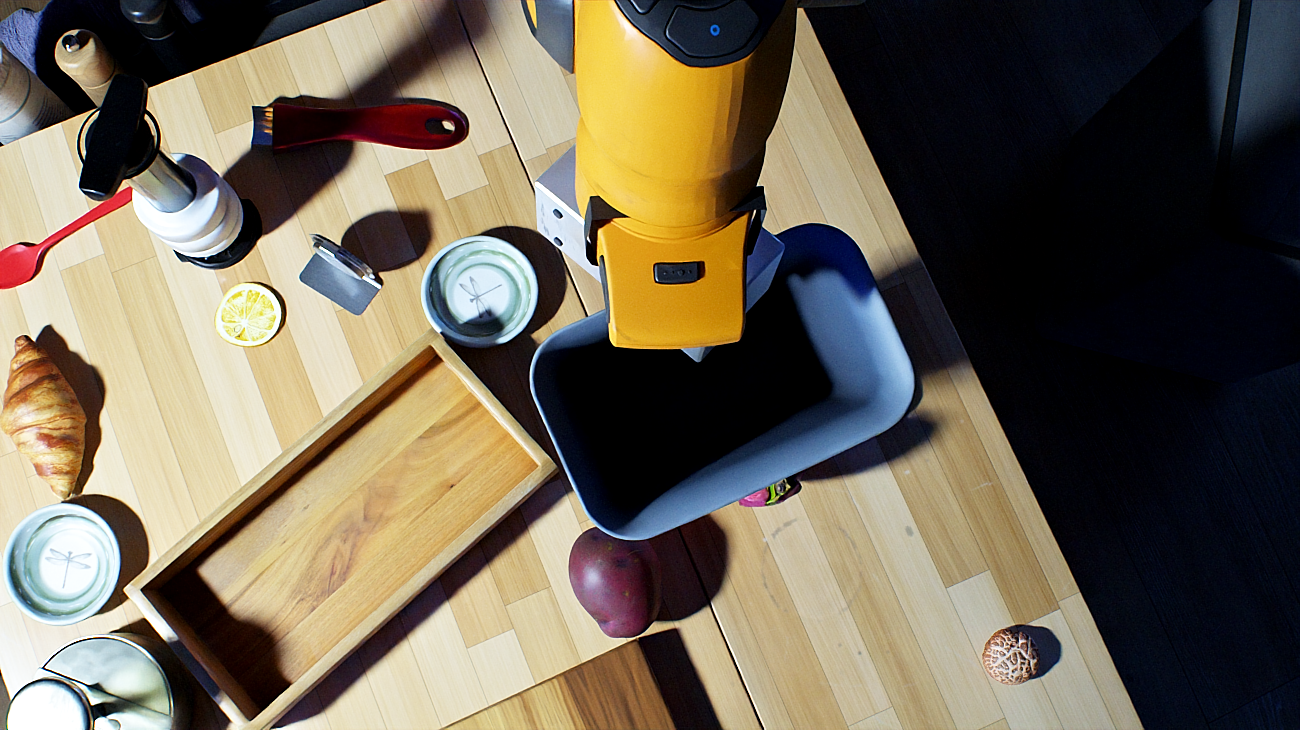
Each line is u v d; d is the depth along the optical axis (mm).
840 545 992
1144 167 1647
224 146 1031
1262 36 1363
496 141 1043
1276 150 1283
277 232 1019
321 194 1027
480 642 965
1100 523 1924
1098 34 2080
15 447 976
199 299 1005
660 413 833
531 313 993
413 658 960
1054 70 2064
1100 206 1787
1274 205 1315
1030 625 987
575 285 1025
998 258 1997
